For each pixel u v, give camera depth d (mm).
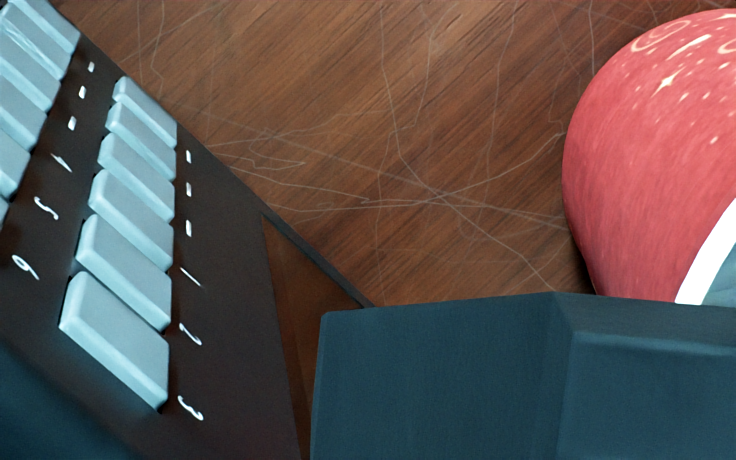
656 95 212
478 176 258
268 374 168
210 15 246
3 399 114
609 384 69
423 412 98
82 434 117
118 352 129
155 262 167
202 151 242
